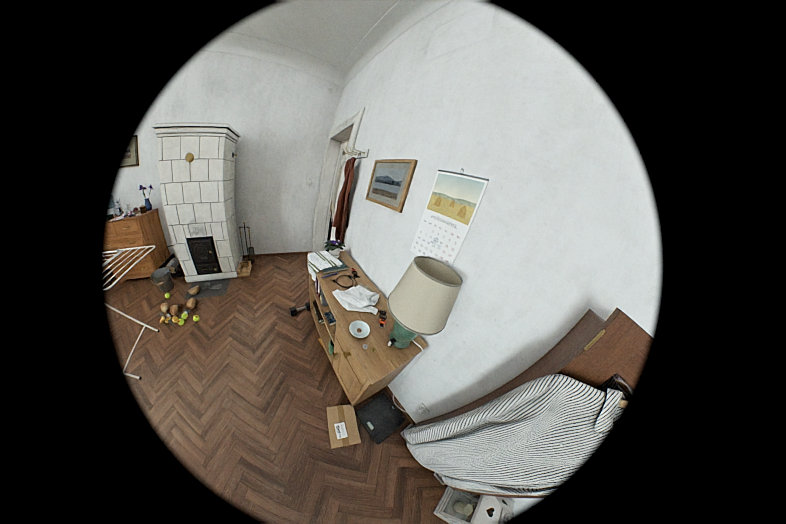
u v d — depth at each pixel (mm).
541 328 301
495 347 426
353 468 457
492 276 443
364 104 970
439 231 597
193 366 515
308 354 1110
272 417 575
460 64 312
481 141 388
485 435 247
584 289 201
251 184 1493
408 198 725
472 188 455
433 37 318
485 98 312
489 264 449
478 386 462
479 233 468
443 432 376
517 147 298
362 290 913
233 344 858
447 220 560
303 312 1495
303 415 674
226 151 844
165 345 444
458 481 272
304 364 1017
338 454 517
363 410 819
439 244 604
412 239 734
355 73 1066
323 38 548
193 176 690
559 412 128
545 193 269
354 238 1237
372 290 952
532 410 175
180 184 622
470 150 431
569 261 238
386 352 583
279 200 1875
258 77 716
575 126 131
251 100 864
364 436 663
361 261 1169
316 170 1968
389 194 817
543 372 222
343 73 1149
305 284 1901
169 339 501
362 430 699
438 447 386
